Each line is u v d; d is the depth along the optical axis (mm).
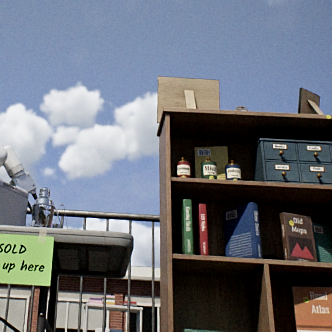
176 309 2415
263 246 2533
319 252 2412
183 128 2702
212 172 2462
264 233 2560
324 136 2666
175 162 2728
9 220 2146
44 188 2304
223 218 2596
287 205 2610
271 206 2618
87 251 2089
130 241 1944
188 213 2380
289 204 2596
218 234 2562
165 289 2279
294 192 2449
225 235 2473
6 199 2157
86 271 2417
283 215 2382
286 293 2437
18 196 2223
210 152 2648
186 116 2587
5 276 1876
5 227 1956
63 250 2052
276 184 2402
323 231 2469
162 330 2316
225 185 2426
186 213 2380
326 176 2432
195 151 2667
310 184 2400
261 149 2496
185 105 2745
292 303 2418
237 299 2429
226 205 2624
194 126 2675
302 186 2396
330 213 2558
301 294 2282
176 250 2531
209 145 2766
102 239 1931
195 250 2530
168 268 2244
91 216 2994
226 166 2514
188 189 2501
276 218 2591
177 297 2438
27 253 1912
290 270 2327
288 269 2313
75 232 1943
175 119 2622
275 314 2398
